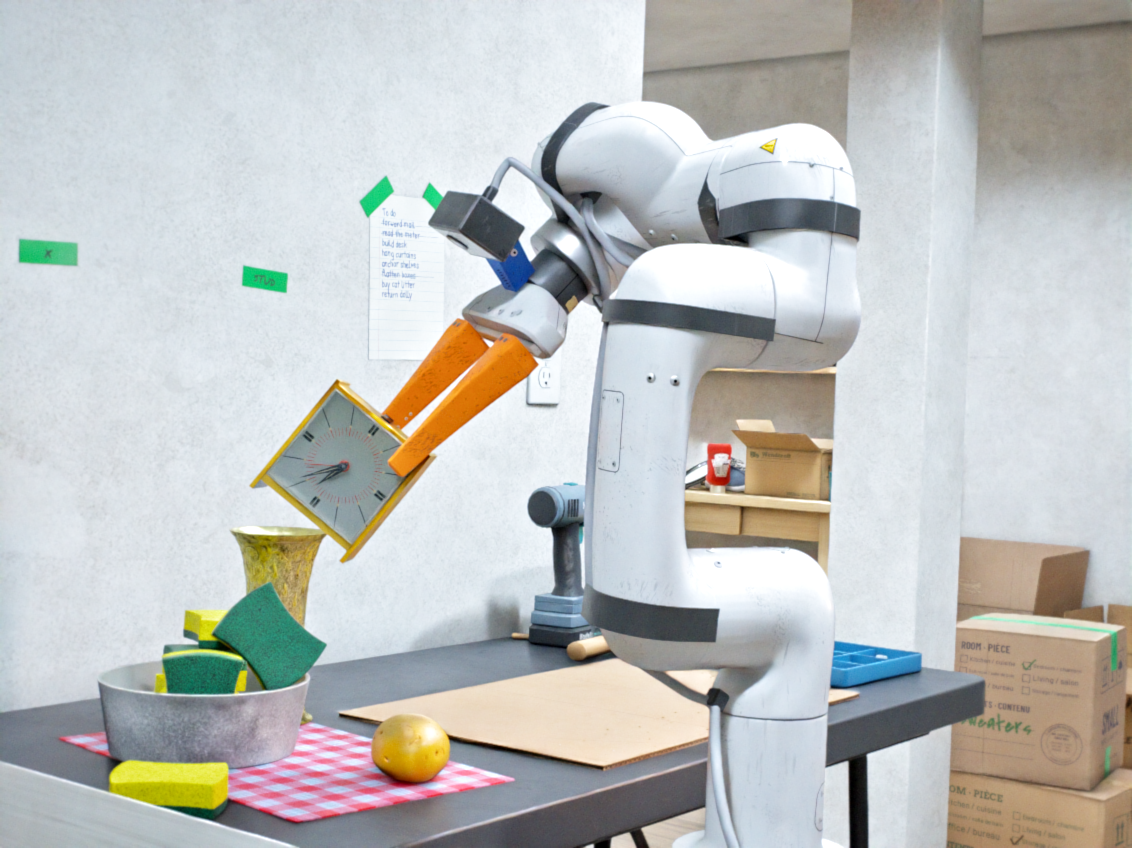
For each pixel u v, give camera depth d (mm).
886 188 3316
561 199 1242
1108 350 5364
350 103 2035
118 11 1757
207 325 1872
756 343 1054
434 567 2197
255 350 1931
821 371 5761
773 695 1084
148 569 1822
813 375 6029
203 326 1868
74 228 1726
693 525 5547
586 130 1218
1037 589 4995
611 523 1043
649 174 1168
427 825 1280
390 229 2099
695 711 1759
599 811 1420
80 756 1466
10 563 1683
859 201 3353
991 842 3434
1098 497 5383
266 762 1454
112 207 1762
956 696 1997
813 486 5316
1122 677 3550
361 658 2095
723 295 1031
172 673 1429
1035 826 3373
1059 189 5466
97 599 1770
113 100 1757
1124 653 3564
